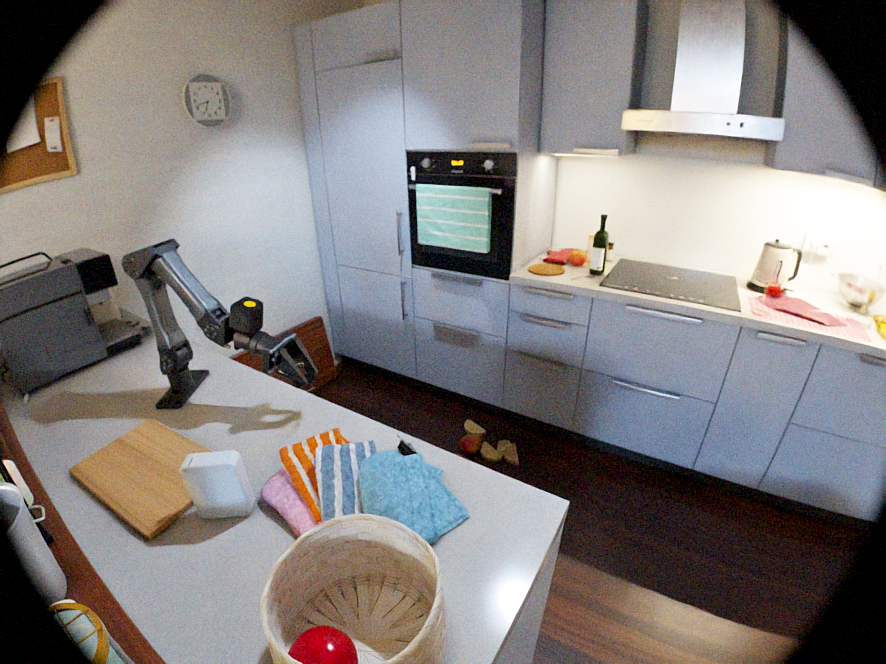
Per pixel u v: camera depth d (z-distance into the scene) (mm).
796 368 1471
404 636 550
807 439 1534
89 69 1365
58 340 1145
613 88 1673
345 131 2186
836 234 1660
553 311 1953
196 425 986
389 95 1962
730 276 1929
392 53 1829
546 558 690
